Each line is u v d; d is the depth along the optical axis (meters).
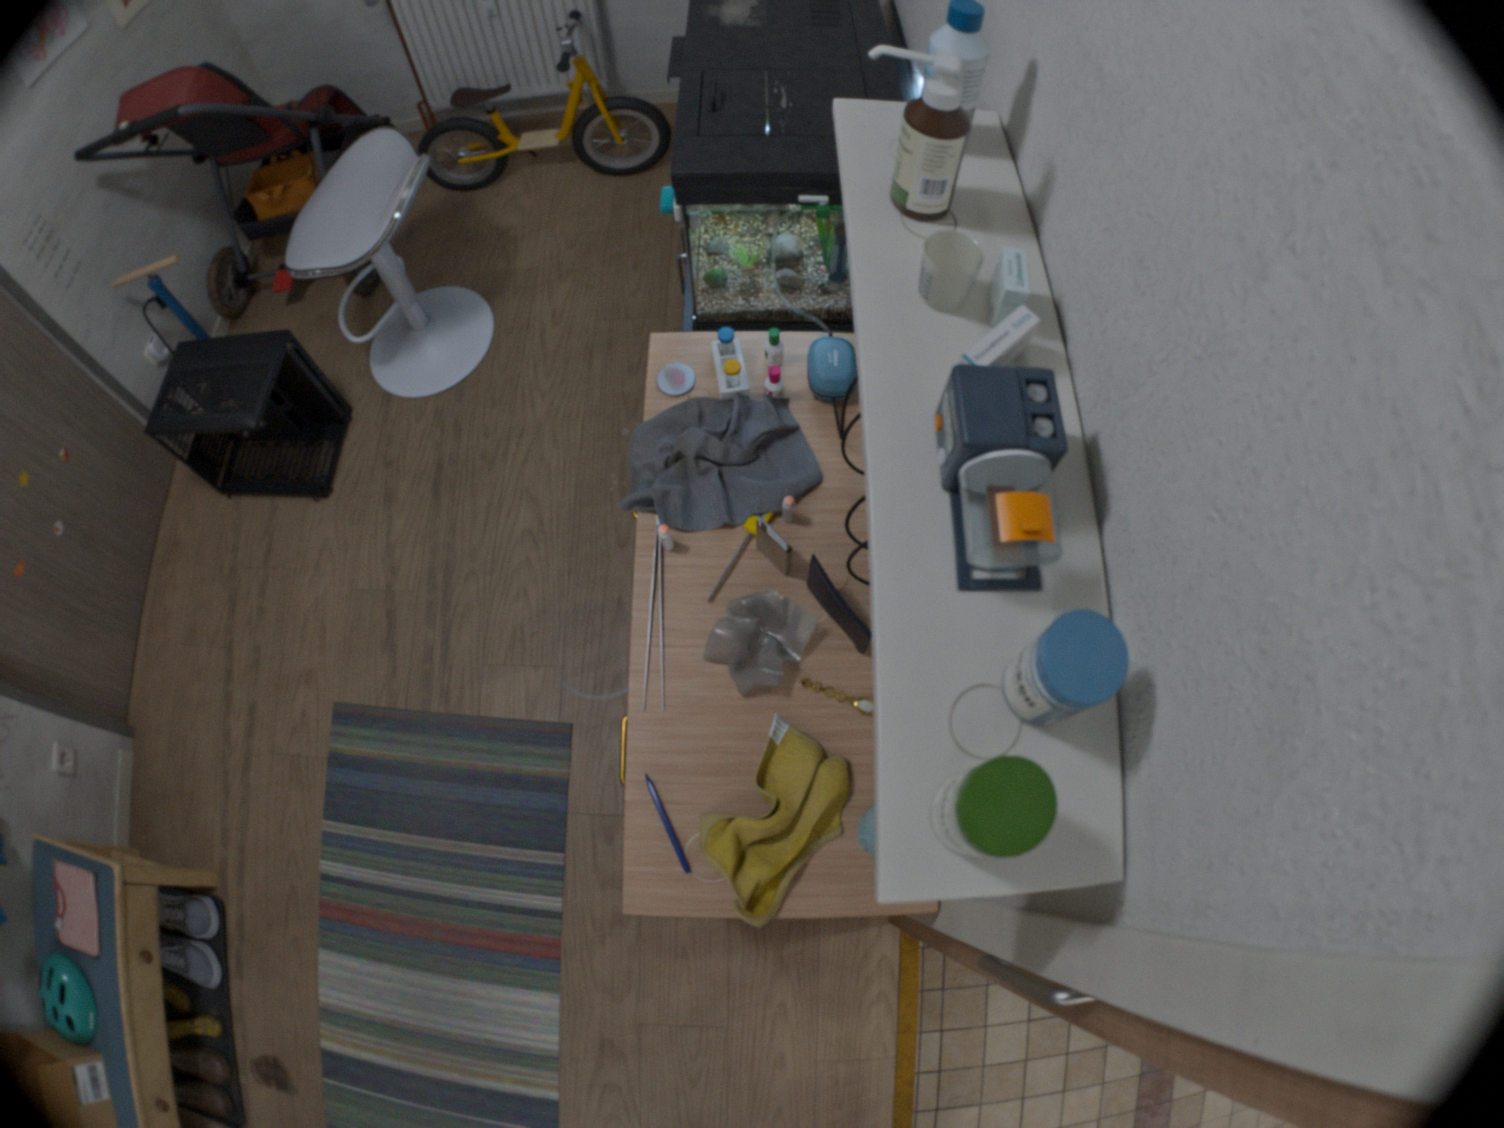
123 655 1.793
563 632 1.856
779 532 1.108
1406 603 0.221
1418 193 0.183
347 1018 1.540
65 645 1.536
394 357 2.101
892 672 0.509
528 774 1.744
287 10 1.832
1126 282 0.470
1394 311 0.215
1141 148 0.414
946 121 0.528
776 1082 1.503
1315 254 0.262
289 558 1.937
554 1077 1.506
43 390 1.409
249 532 1.967
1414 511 0.216
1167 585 0.438
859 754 1.007
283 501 1.994
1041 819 0.394
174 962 1.486
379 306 2.201
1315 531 0.286
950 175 0.578
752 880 0.928
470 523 1.953
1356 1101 0.212
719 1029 1.550
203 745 1.769
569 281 2.193
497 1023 1.550
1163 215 0.403
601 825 1.709
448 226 2.297
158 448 1.956
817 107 0.956
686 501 1.114
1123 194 0.454
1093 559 0.530
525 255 2.236
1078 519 0.540
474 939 1.617
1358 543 0.254
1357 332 0.242
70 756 1.476
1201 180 0.350
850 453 1.145
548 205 2.304
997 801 0.398
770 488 1.105
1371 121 0.197
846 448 1.148
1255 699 0.333
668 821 0.979
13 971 1.070
